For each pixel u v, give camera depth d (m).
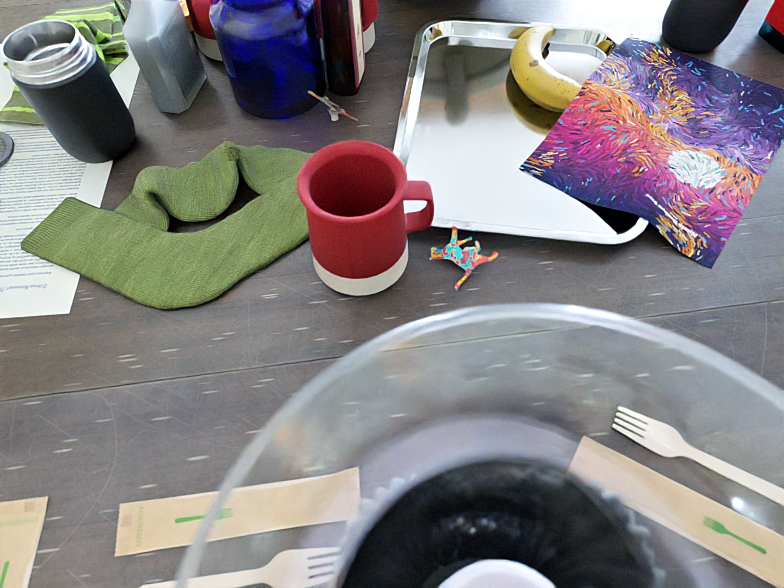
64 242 0.493
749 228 0.495
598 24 0.676
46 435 0.406
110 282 0.468
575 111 0.562
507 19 0.687
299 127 0.586
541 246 0.490
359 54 0.583
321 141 0.573
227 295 0.470
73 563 0.358
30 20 0.714
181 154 0.568
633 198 0.497
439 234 0.501
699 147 0.553
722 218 0.502
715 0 0.579
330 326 0.451
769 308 0.449
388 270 0.446
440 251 0.479
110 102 0.522
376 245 0.412
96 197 0.537
